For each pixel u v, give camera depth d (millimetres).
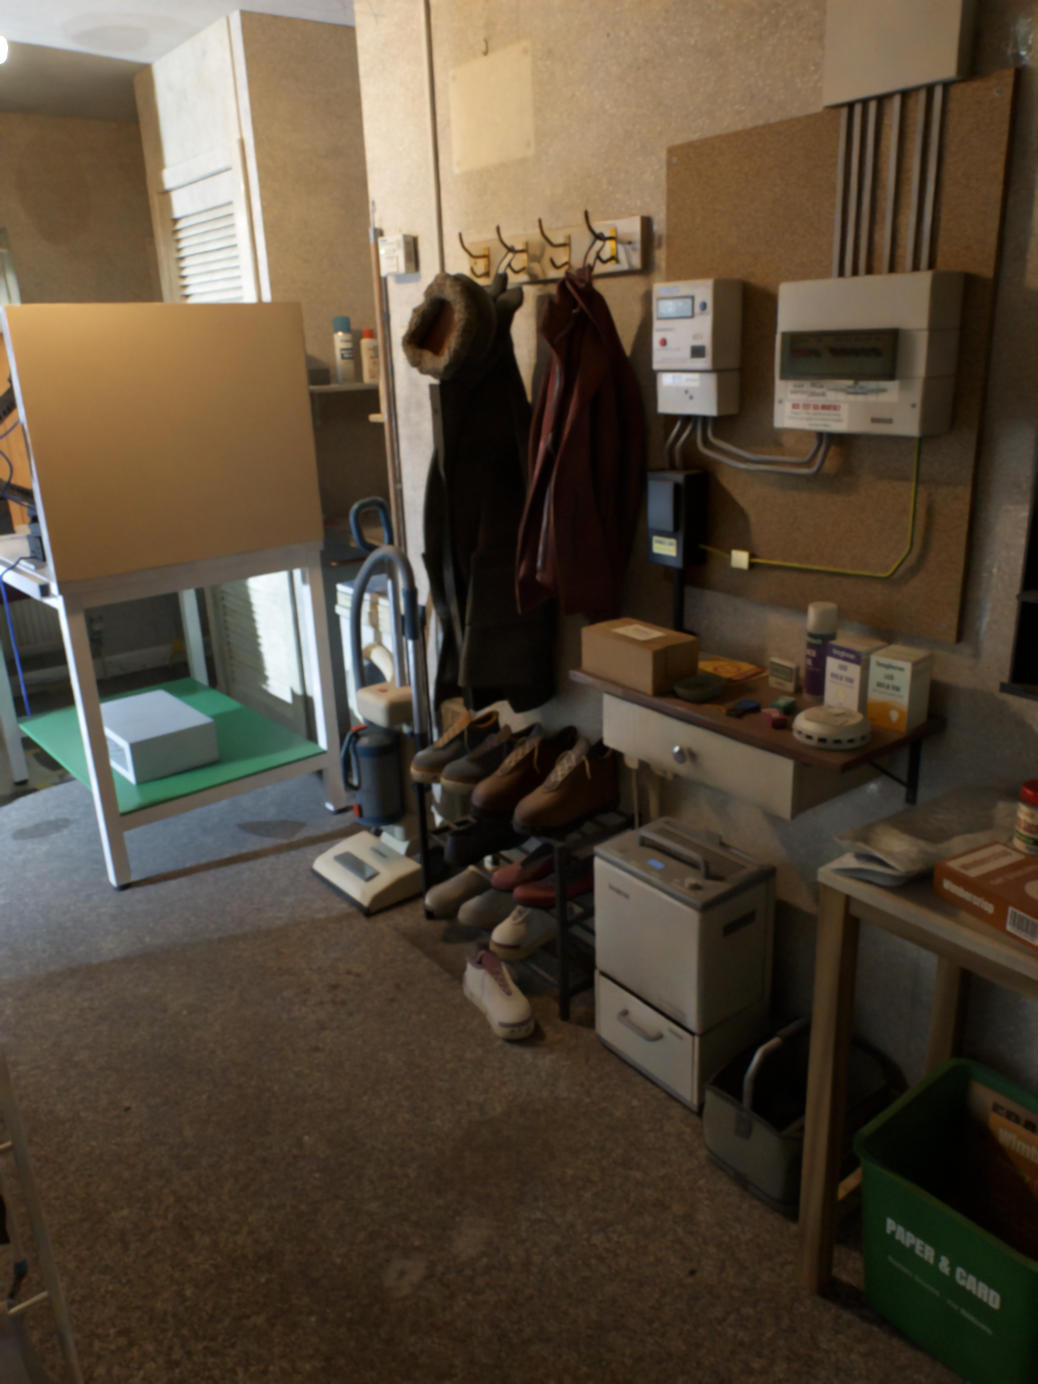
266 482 2924
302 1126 2031
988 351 1469
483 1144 1968
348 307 3383
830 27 1515
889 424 1519
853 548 1713
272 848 3158
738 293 1763
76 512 2611
